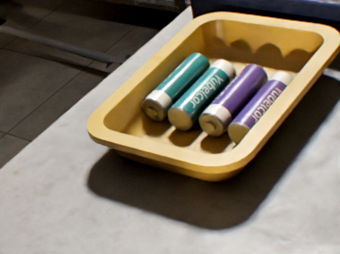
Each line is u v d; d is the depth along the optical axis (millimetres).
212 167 375
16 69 2420
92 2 2674
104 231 388
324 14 460
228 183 396
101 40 2450
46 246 388
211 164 375
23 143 2094
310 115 426
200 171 379
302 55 458
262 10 486
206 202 388
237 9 498
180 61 471
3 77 2398
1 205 421
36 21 2651
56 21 2619
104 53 2228
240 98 425
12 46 2545
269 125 390
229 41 486
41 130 2125
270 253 353
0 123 2196
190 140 427
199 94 433
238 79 435
